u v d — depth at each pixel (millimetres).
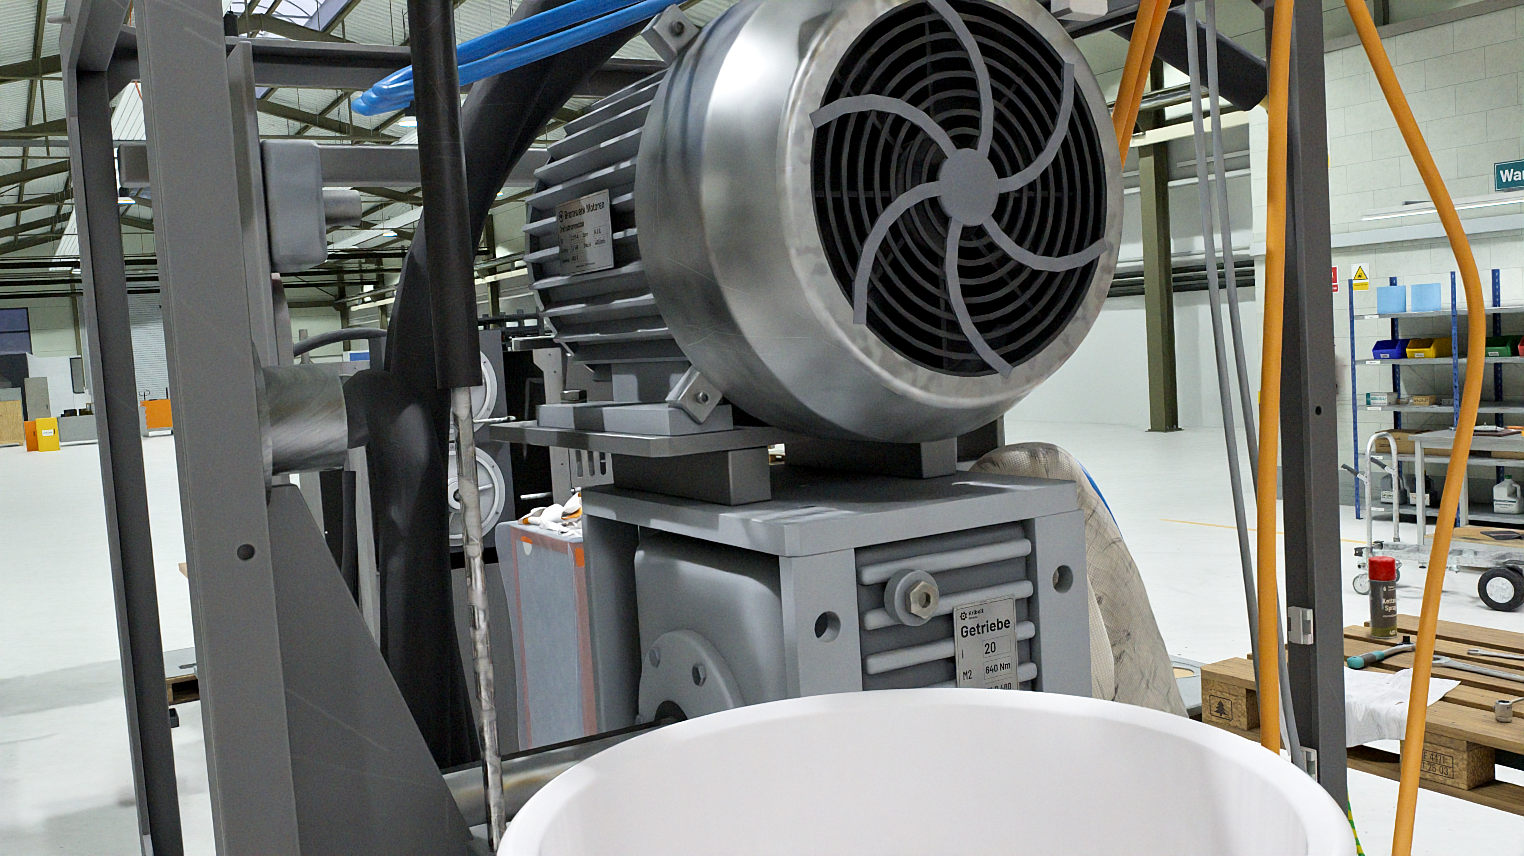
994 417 782
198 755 6248
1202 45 1100
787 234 667
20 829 5352
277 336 876
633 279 855
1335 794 914
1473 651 3071
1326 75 11306
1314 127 880
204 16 526
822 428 766
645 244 756
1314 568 894
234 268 535
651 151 746
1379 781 4918
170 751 1032
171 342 533
